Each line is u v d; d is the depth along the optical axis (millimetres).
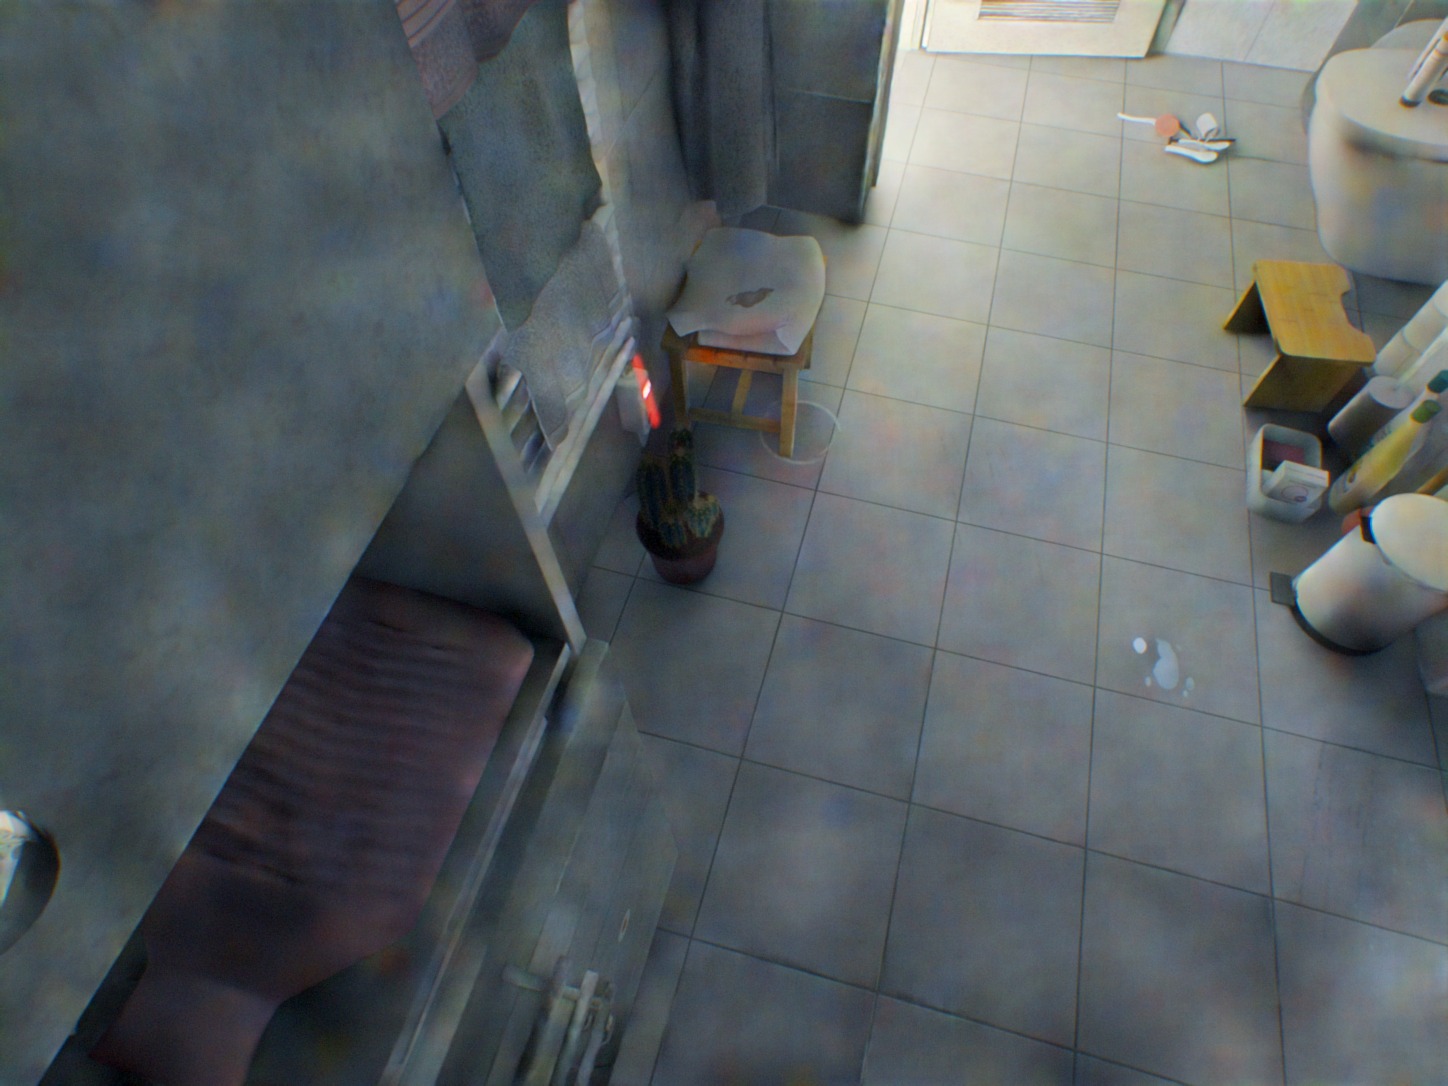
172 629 222
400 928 483
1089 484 1787
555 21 856
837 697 1526
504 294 878
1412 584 1379
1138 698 1529
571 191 943
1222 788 1442
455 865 533
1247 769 1461
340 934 474
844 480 1787
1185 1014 1260
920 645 1583
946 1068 1220
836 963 1293
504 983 576
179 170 194
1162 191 2330
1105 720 1506
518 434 1028
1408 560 1370
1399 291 2119
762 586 1648
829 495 1766
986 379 1946
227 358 219
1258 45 2629
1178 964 1296
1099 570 1674
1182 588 1653
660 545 1552
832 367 1961
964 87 2600
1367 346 1756
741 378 1816
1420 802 1433
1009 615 1618
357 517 291
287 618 266
